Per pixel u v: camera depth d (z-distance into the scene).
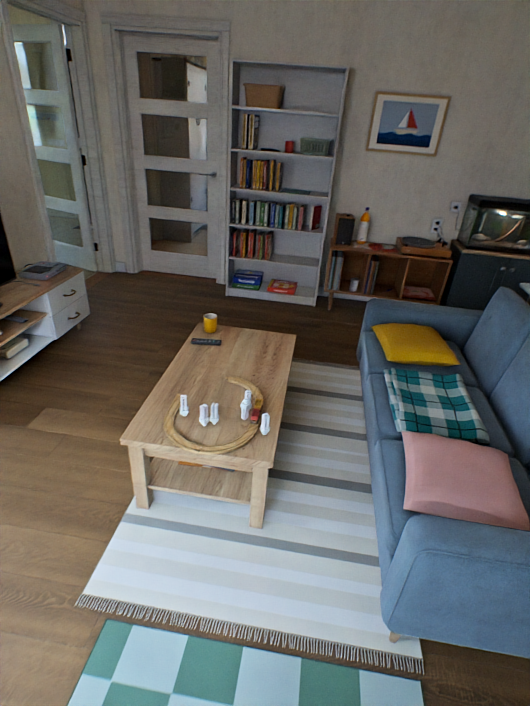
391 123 3.426
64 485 1.942
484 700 1.323
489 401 2.187
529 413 1.795
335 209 3.843
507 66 3.152
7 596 1.494
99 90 3.632
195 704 1.257
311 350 3.250
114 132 3.767
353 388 2.815
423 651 1.434
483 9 3.011
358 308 4.056
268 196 3.837
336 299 4.220
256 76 3.384
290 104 3.448
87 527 1.759
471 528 1.177
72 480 1.971
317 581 1.619
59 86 3.583
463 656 1.430
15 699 1.241
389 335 2.364
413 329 2.424
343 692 1.310
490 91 3.242
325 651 1.413
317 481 2.067
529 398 1.823
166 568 1.621
